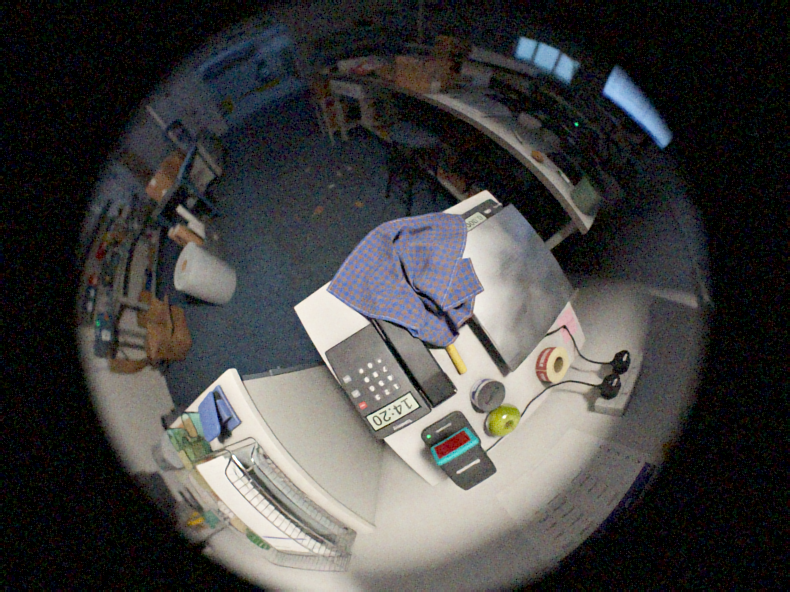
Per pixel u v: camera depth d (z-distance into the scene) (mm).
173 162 552
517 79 395
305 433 404
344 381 360
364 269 445
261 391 370
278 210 1378
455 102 442
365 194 1384
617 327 302
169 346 823
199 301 1213
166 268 1320
